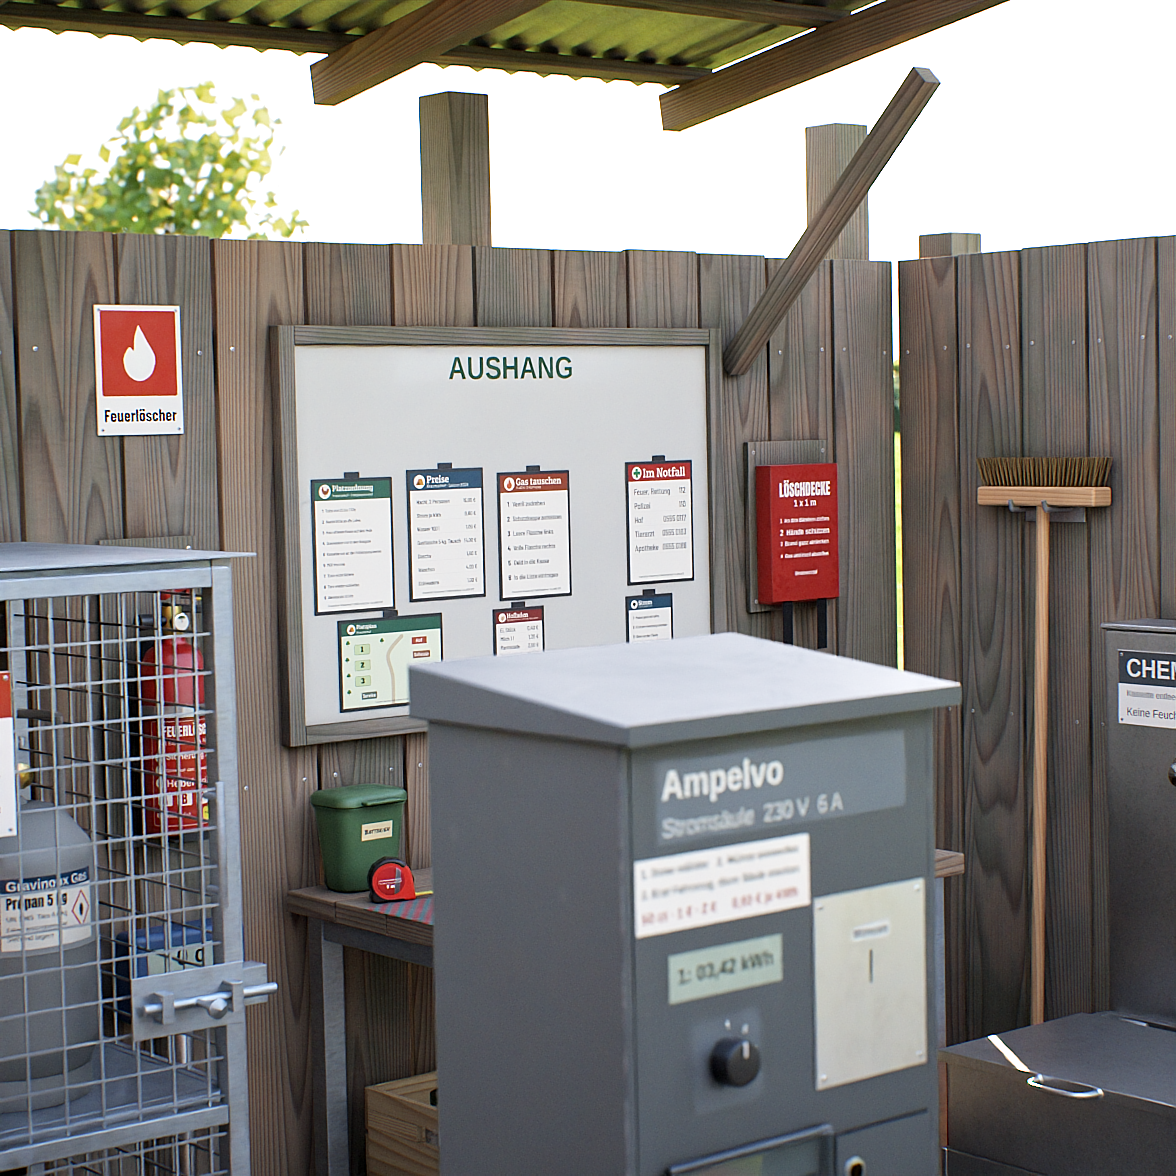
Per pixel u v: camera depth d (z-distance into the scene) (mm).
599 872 2103
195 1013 3217
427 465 4242
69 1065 3267
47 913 3221
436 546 4257
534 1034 2185
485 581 4326
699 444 4632
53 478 3820
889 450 4975
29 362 3788
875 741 2268
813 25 4427
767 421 4762
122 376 3884
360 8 4126
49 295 3805
